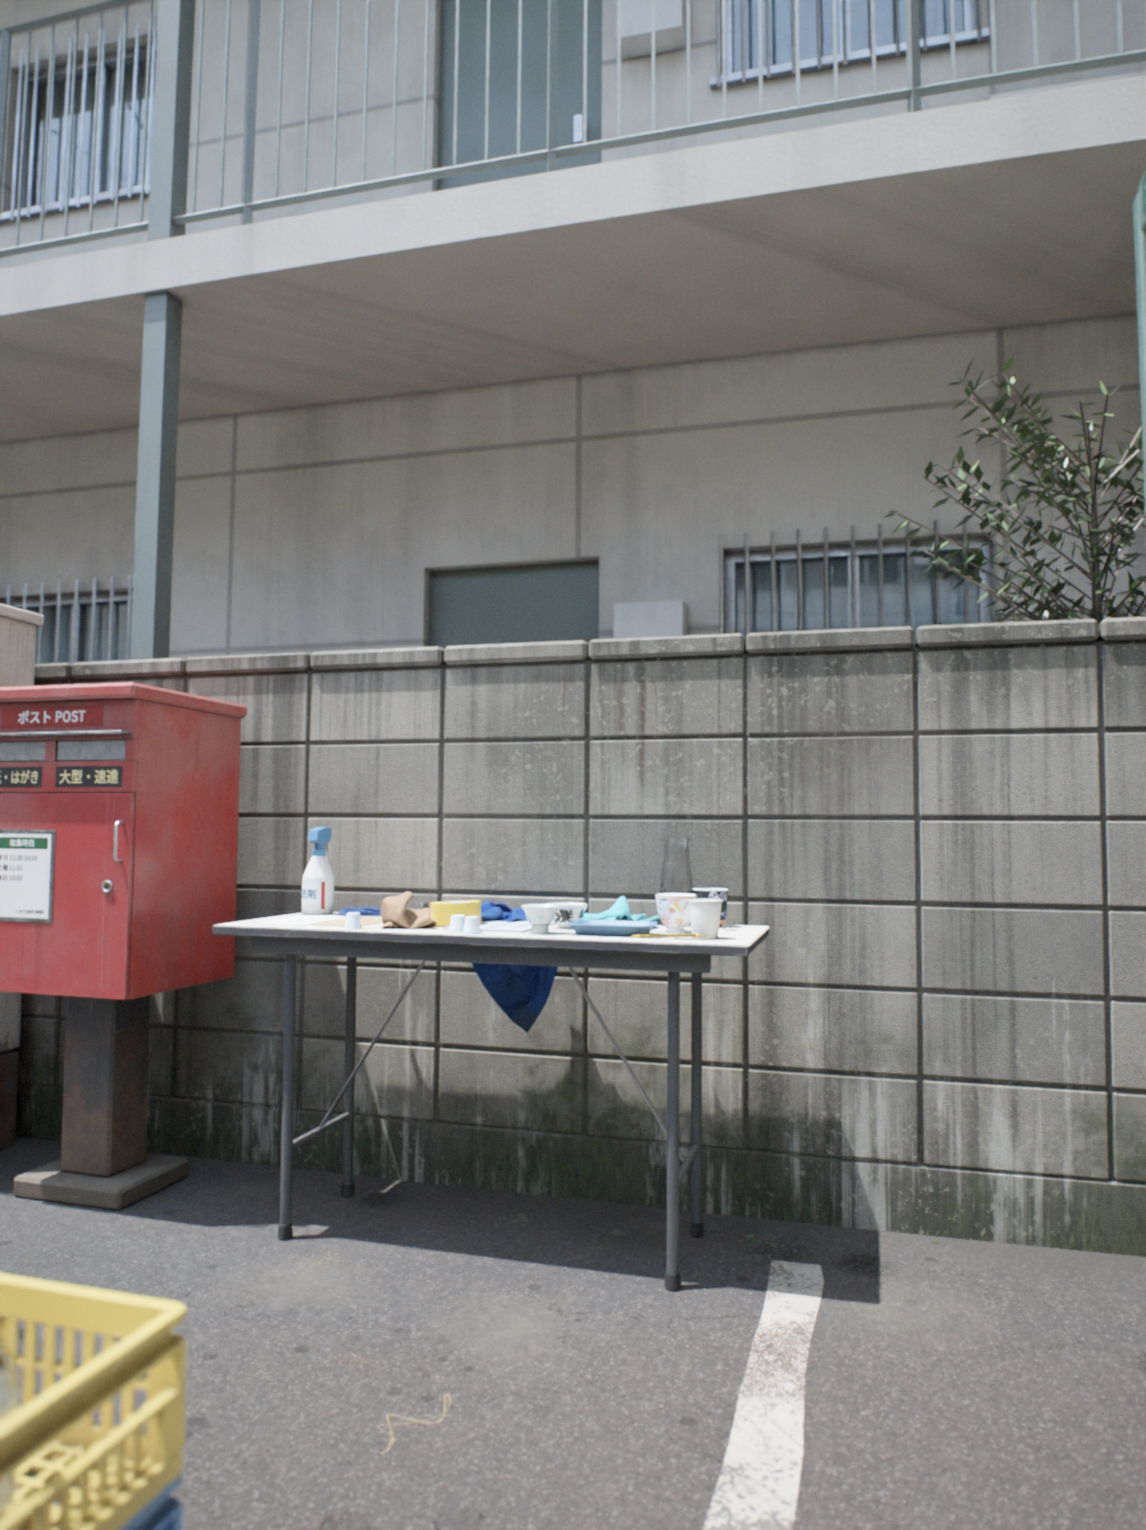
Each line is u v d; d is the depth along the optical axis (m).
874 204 3.530
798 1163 2.528
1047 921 2.413
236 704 2.887
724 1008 2.601
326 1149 2.868
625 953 2.182
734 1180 2.567
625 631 4.607
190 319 4.375
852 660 2.573
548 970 2.639
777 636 2.615
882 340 4.514
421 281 4.062
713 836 2.637
